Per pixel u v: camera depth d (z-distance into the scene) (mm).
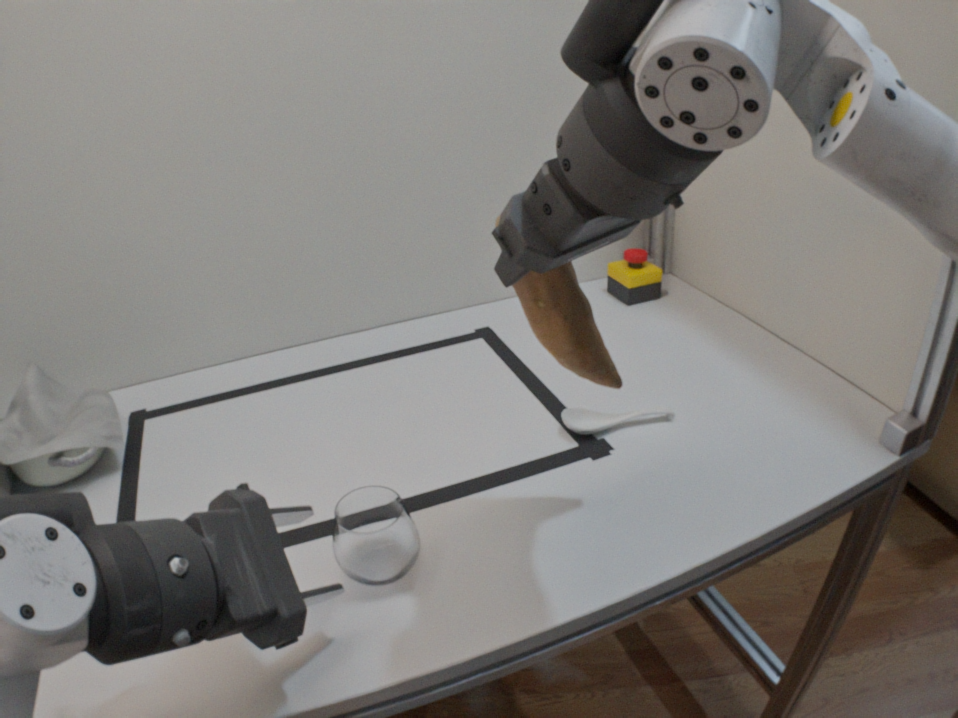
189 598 352
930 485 1549
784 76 335
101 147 749
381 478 705
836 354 827
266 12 757
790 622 1355
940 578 1379
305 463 734
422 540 619
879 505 733
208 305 908
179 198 824
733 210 962
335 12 791
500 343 961
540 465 710
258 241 896
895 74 276
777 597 1426
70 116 713
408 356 943
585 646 1370
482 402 827
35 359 830
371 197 932
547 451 732
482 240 1034
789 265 877
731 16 257
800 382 821
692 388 826
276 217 891
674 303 1052
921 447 680
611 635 1390
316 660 498
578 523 628
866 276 746
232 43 759
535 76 939
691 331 963
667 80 273
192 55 745
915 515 1592
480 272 1059
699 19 257
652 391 826
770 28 271
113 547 328
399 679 481
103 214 789
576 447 734
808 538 1582
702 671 1275
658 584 554
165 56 731
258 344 966
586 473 694
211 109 788
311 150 867
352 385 880
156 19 704
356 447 757
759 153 874
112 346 874
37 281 787
